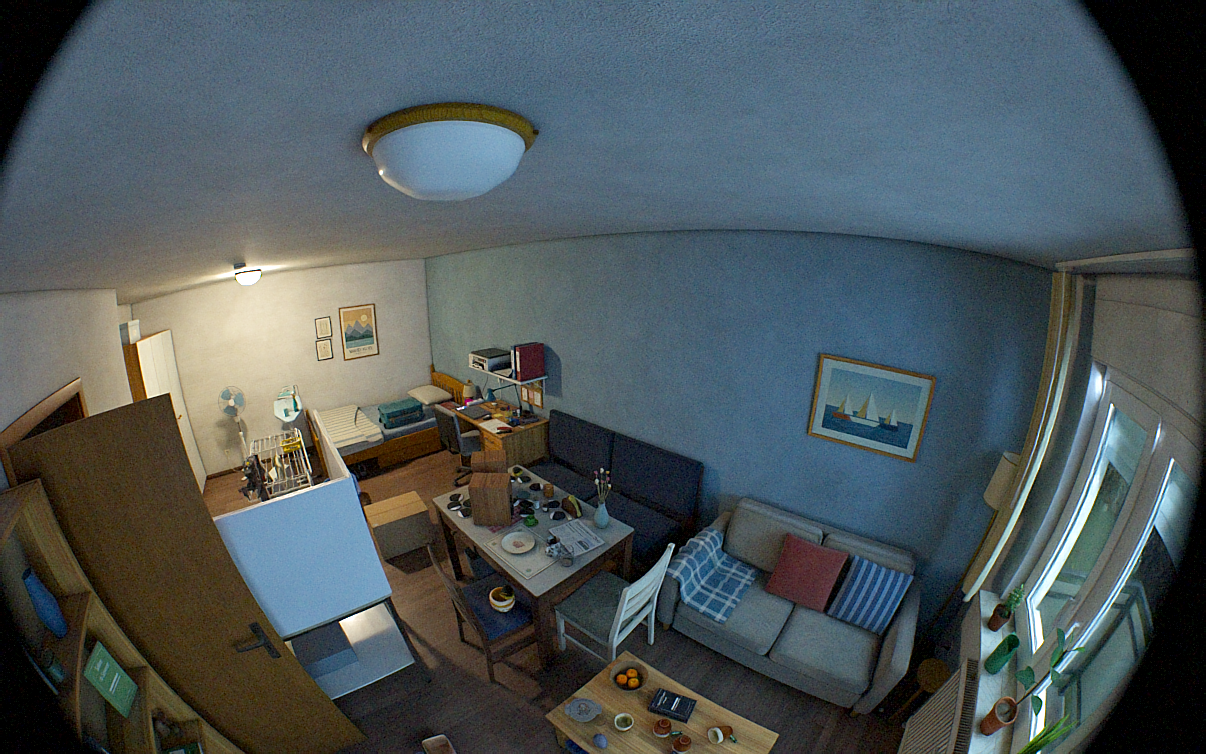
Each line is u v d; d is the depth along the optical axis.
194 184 0.437
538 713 1.559
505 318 4.011
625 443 2.995
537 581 1.744
